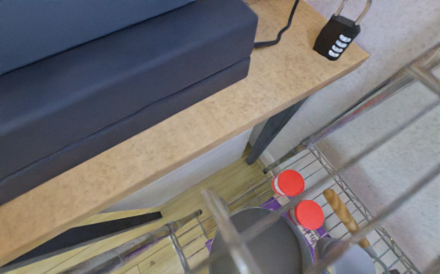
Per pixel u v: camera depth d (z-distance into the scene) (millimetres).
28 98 114
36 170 149
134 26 140
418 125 254
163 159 187
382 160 333
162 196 685
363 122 328
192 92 182
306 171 611
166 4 141
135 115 163
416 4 198
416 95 239
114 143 179
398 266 440
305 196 70
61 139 137
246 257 65
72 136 141
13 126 109
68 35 123
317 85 228
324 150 468
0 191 146
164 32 138
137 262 776
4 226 162
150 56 129
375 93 243
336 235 653
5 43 109
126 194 189
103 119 144
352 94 319
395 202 70
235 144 597
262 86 224
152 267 770
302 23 268
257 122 224
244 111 210
